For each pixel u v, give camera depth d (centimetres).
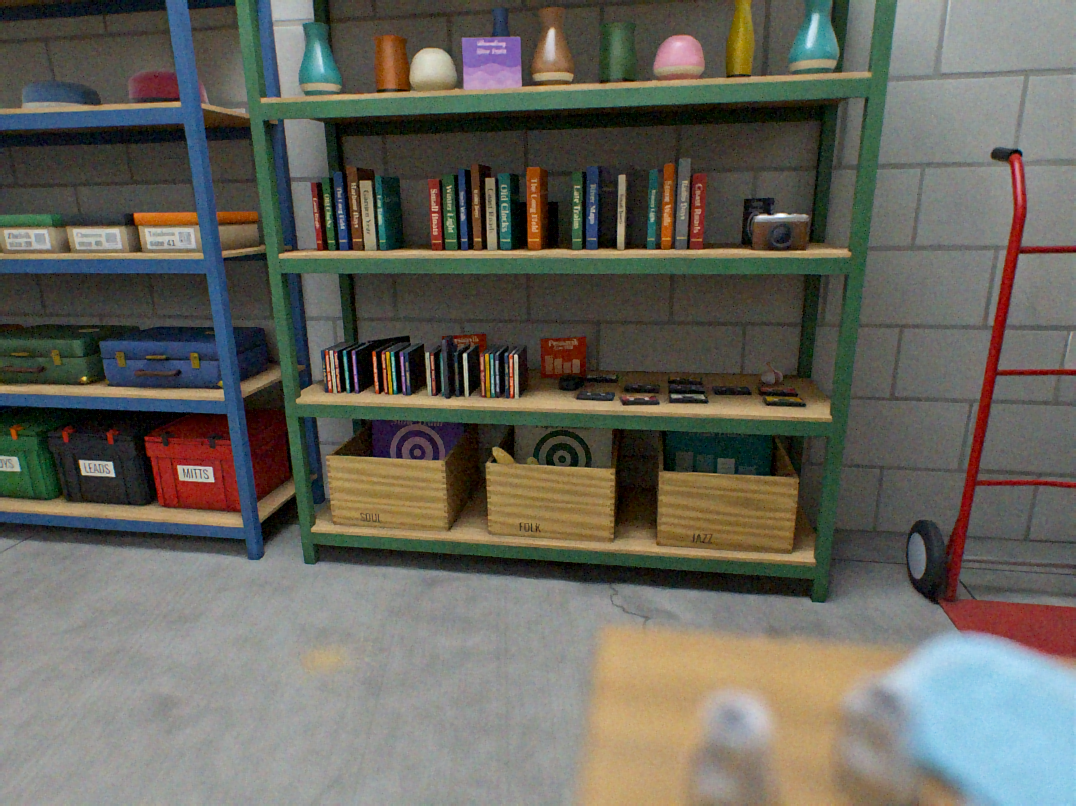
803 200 197.1
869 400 209.9
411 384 194.2
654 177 171.6
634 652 36.7
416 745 136.3
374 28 203.2
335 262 178.3
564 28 194.9
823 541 177.8
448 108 162.9
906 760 26.3
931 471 213.0
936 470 212.6
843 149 191.8
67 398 204.0
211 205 181.2
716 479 181.5
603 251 172.7
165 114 174.6
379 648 166.5
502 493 193.0
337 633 172.6
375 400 189.5
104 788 127.2
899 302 200.6
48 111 179.8
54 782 128.7
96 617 180.9
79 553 215.1
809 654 36.4
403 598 187.7
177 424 223.4
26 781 129.0
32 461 222.2
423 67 169.9
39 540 224.0
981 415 166.1
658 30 191.0
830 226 197.9
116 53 218.1
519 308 219.9
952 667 34.5
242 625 176.5
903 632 169.8
